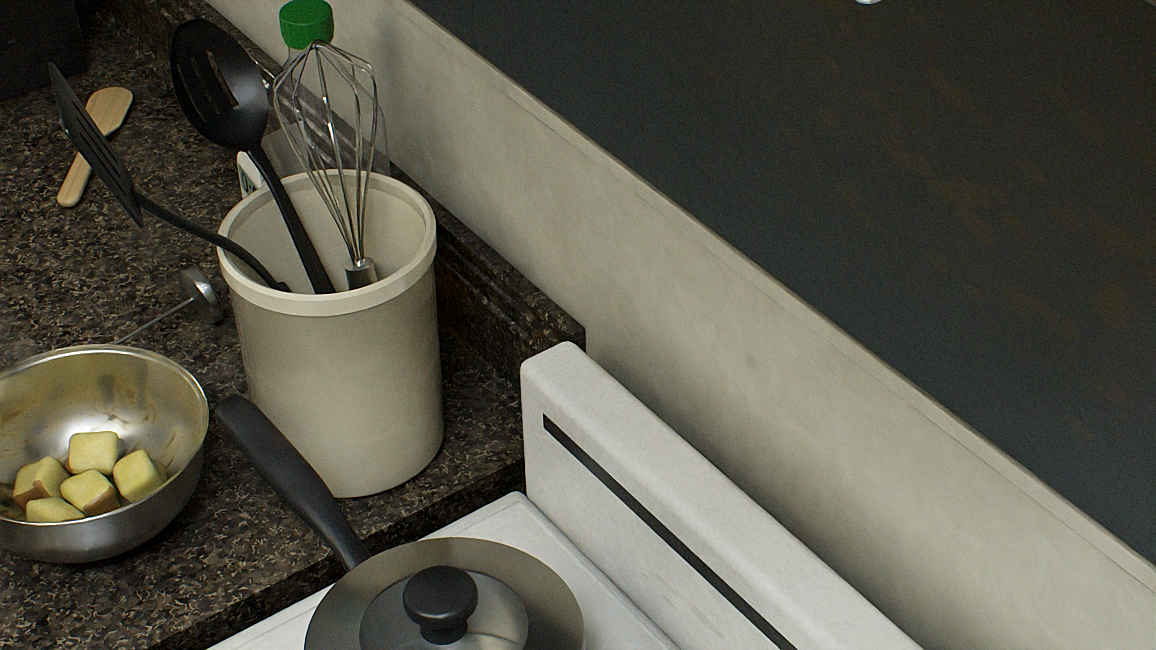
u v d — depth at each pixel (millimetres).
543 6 1163
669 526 1139
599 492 1199
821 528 1135
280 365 1217
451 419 1341
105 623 1207
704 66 1048
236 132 1257
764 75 1006
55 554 1195
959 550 1029
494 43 1232
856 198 982
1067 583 963
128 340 1413
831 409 1077
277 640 1195
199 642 1216
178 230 1513
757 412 1144
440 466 1306
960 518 1017
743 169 1056
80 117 1132
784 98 999
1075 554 949
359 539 1145
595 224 1216
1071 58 820
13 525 1179
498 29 1220
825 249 1022
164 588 1228
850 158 973
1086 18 804
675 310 1176
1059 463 932
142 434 1307
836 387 1064
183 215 1528
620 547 1205
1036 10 826
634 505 1165
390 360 1222
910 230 956
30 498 1258
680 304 1168
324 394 1223
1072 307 880
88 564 1245
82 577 1236
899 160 942
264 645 1192
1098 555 935
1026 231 886
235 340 1411
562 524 1263
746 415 1155
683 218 1120
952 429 986
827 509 1122
